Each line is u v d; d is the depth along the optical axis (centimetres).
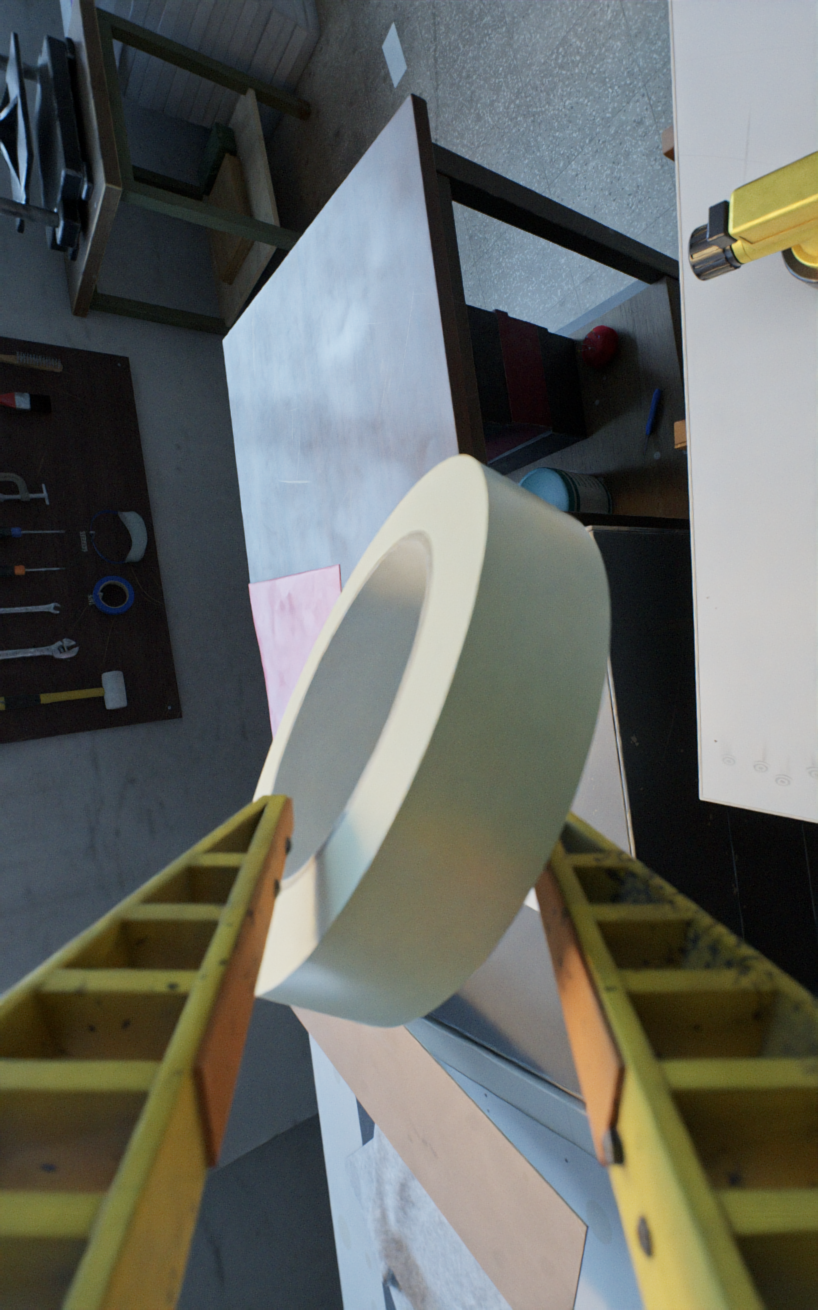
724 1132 6.4
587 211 135.9
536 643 9.7
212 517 224.1
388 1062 61.9
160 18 194.8
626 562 53.0
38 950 169.0
